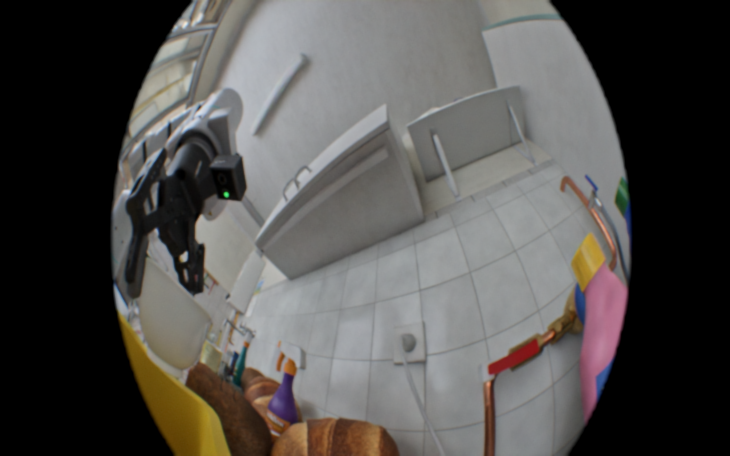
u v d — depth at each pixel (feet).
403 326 1.167
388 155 1.302
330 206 1.749
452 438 0.496
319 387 1.219
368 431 0.497
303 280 2.604
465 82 2.673
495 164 1.532
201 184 0.289
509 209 1.118
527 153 1.221
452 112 1.483
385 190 1.568
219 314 4.616
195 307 0.165
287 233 2.094
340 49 2.578
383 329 1.294
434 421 0.637
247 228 7.030
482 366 0.563
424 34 2.113
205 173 0.300
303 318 1.997
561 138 0.554
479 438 0.391
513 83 1.024
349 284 1.881
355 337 1.395
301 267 2.593
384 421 0.792
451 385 0.733
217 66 1.698
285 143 4.275
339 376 1.210
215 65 1.568
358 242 2.065
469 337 0.849
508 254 0.944
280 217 1.922
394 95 3.329
